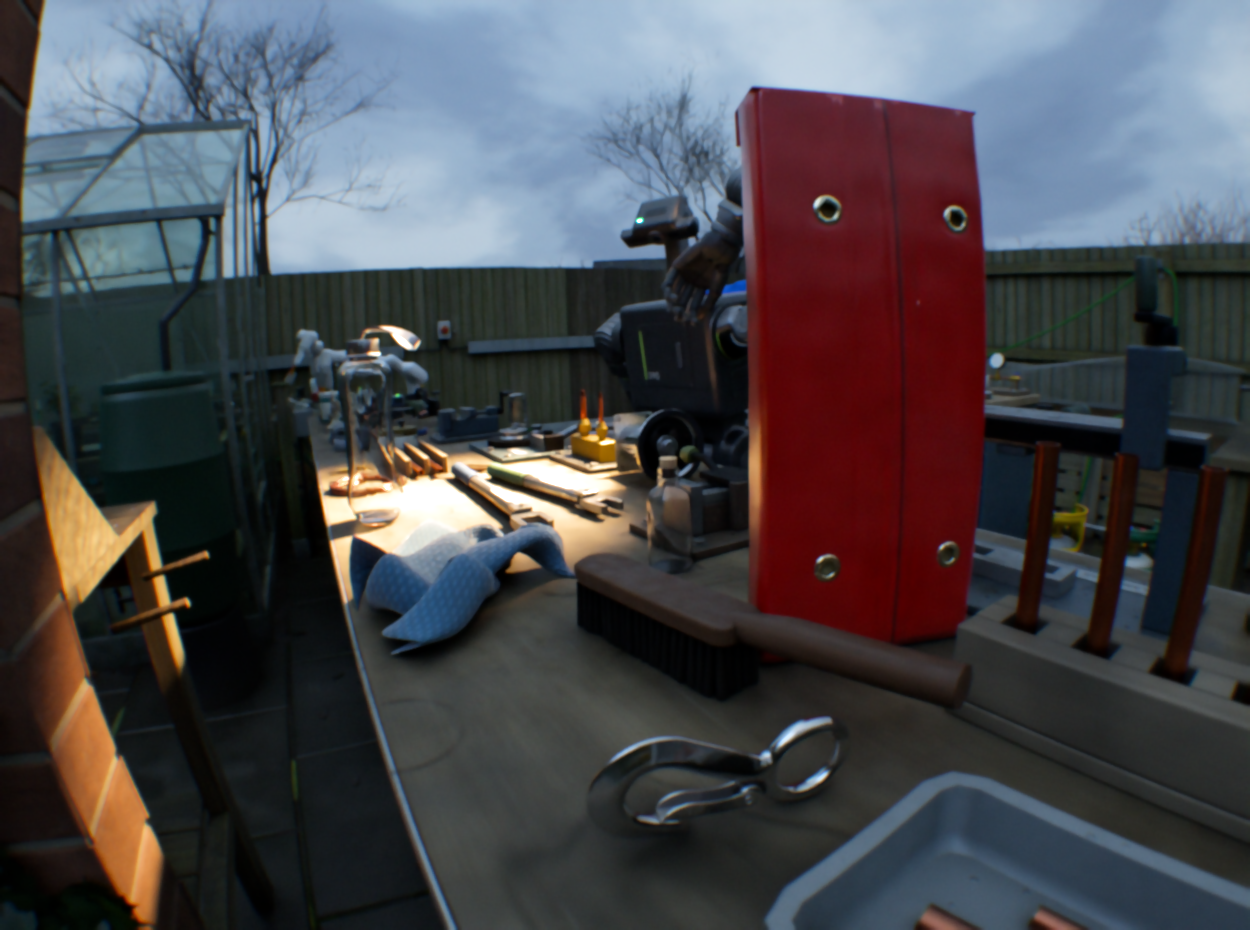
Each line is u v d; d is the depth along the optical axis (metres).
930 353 0.339
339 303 4.609
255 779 1.312
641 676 0.366
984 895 0.172
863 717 0.305
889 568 0.359
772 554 0.353
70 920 0.249
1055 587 0.399
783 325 0.330
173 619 0.854
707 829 0.232
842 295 0.329
